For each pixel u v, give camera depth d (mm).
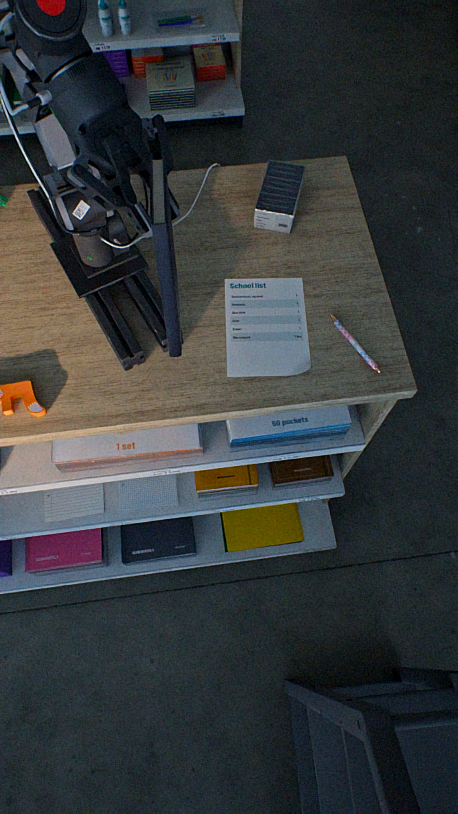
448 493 1849
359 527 1798
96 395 938
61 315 1005
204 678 1609
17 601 1693
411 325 2126
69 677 1607
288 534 1661
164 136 610
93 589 1710
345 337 991
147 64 2422
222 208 1116
